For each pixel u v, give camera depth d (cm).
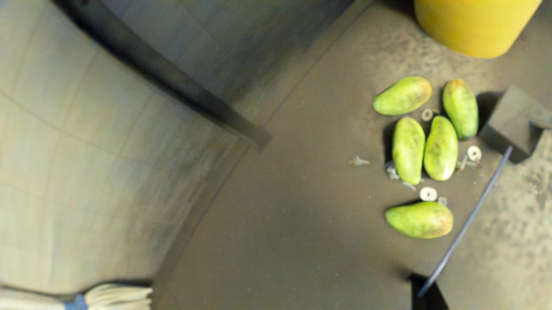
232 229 59.4
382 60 69.4
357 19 73.7
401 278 55.1
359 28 72.8
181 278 56.0
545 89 65.1
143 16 27.7
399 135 57.7
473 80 66.6
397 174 61.2
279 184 62.0
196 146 53.6
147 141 40.0
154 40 32.0
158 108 39.4
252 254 57.6
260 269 56.6
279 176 62.5
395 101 60.7
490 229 56.8
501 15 50.3
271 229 59.1
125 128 33.8
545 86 65.3
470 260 55.3
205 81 47.1
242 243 58.4
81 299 24.6
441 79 67.0
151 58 29.9
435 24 64.0
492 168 60.4
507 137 53.0
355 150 63.2
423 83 60.9
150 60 29.9
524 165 60.1
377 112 65.5
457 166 59.6
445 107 61.8
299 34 64.7
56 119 18.0
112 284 39.3
